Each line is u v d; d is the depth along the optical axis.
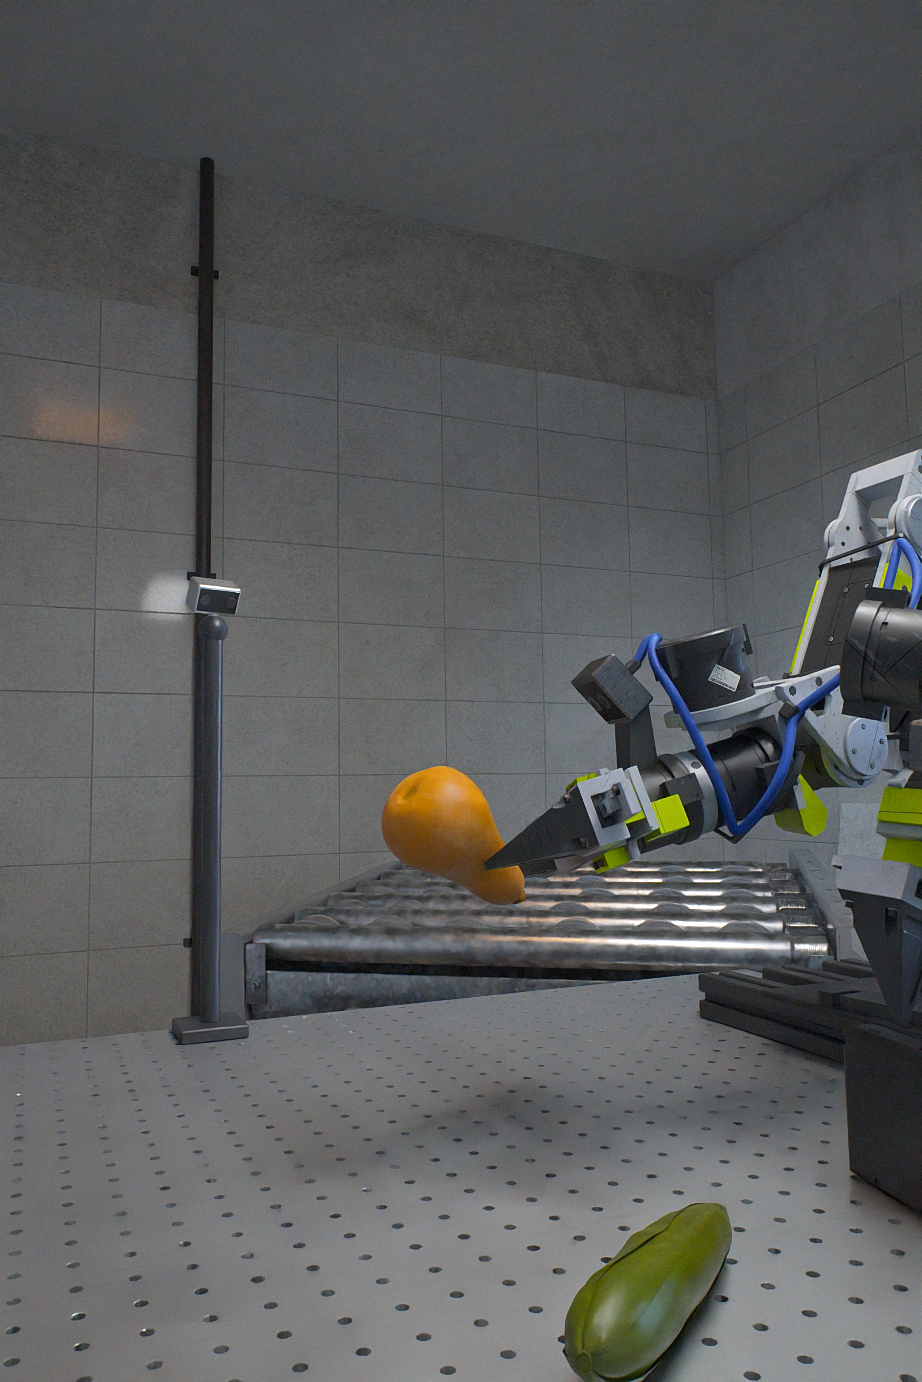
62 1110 0.697
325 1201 0.534
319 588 2.633
